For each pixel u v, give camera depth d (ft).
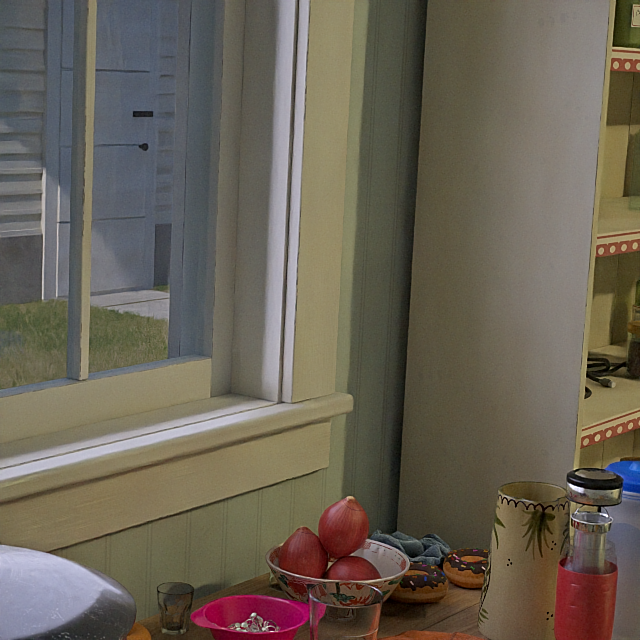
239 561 7.491
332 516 6.881
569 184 7.598
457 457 8.169
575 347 7.673
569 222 7.620
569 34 7.512
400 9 7.928
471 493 8.139
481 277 7.961
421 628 6.894
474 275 7.985
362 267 7.979
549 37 7.580
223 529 7.356
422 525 8.354
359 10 7.647
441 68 7.975
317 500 7.947
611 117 9.759
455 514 8.215
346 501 6.914
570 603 6.418
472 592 7.392
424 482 8.316
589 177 7.528
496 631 6.763
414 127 8.184
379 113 7.908
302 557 6.894
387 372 8.306
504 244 7.857
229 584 7.453
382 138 7.961
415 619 6.995
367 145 7.862
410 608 7.125
